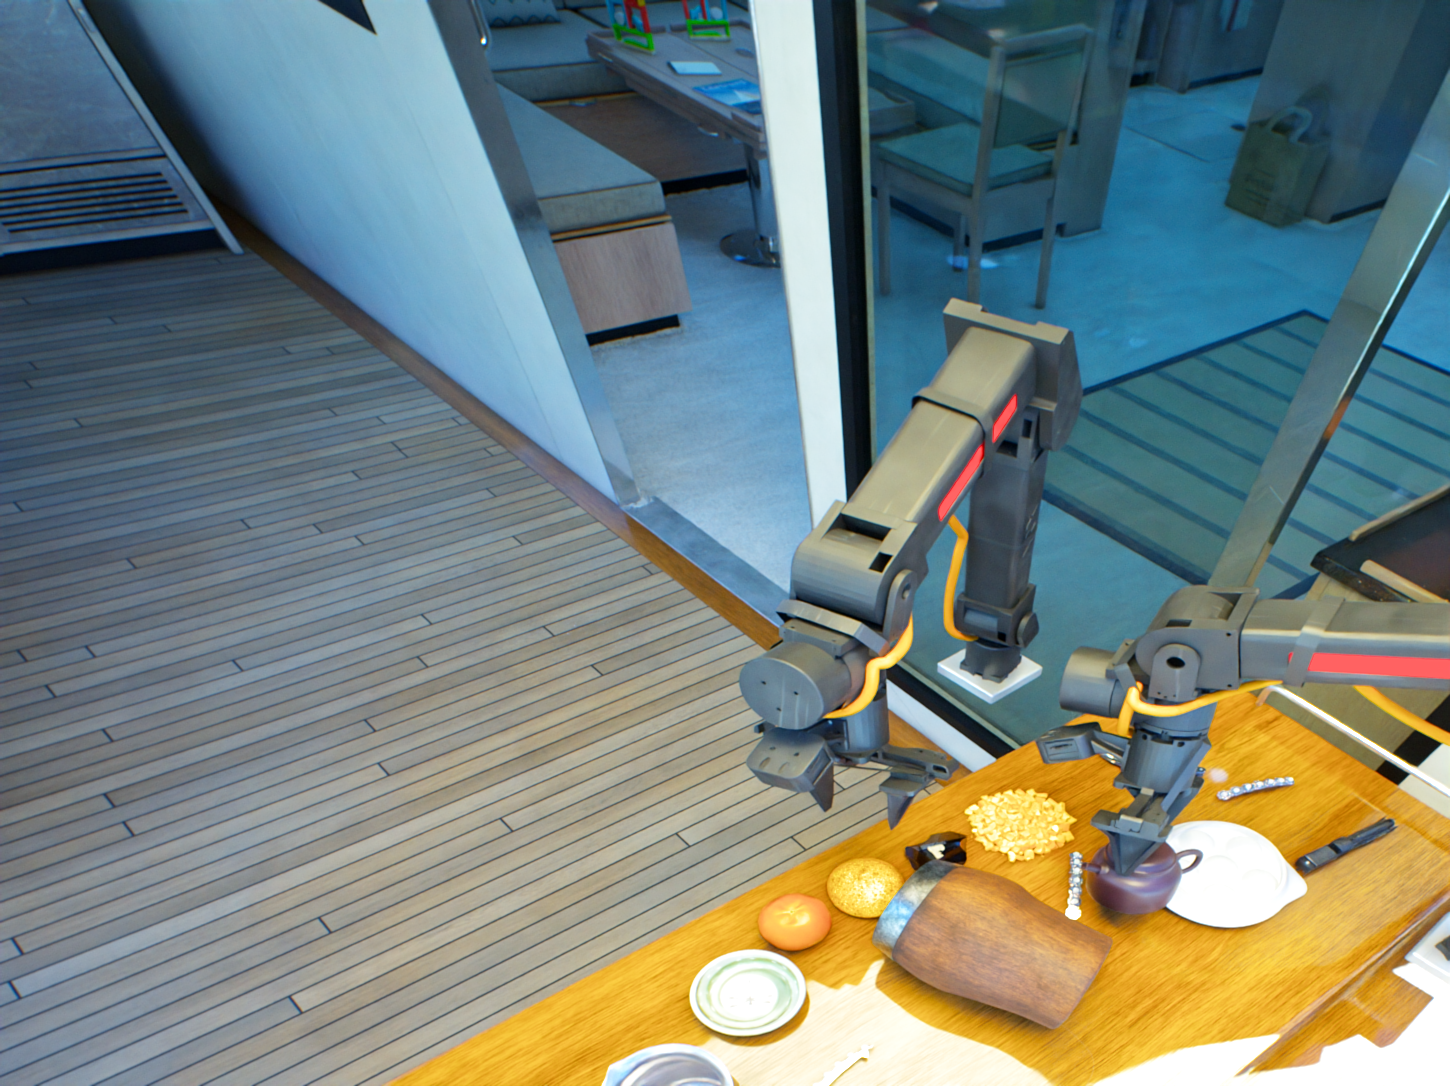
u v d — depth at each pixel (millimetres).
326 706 1963
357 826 1792
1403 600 1173
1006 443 689
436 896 1717
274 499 2342
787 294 1349
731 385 2860
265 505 2325
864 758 655
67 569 2128
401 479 2438
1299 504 2739
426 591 2198
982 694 988
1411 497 2813
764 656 547
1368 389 3191
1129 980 809
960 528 751
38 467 2321
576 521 2403
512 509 2409
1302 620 553
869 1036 757
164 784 1811
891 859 862
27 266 2809
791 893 785
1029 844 872
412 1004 1589
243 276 2938
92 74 2561
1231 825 882
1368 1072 839
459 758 1912
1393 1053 853
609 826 1844
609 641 2153
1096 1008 790
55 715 1885
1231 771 966
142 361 2624
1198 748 676
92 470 2336
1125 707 643
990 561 802
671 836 1843
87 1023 1524
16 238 2713
